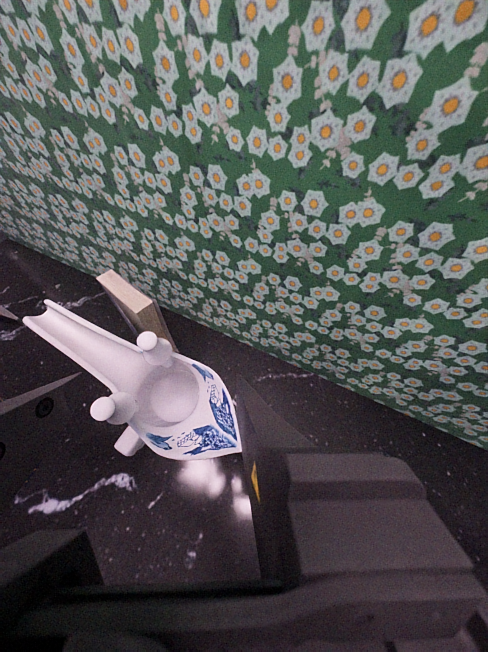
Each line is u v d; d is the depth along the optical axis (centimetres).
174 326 55.3
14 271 64.2
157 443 11.8
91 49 22.3
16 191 48.5
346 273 28.0
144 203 34.4
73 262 63.0
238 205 27.7
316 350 42.7
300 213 25.0
